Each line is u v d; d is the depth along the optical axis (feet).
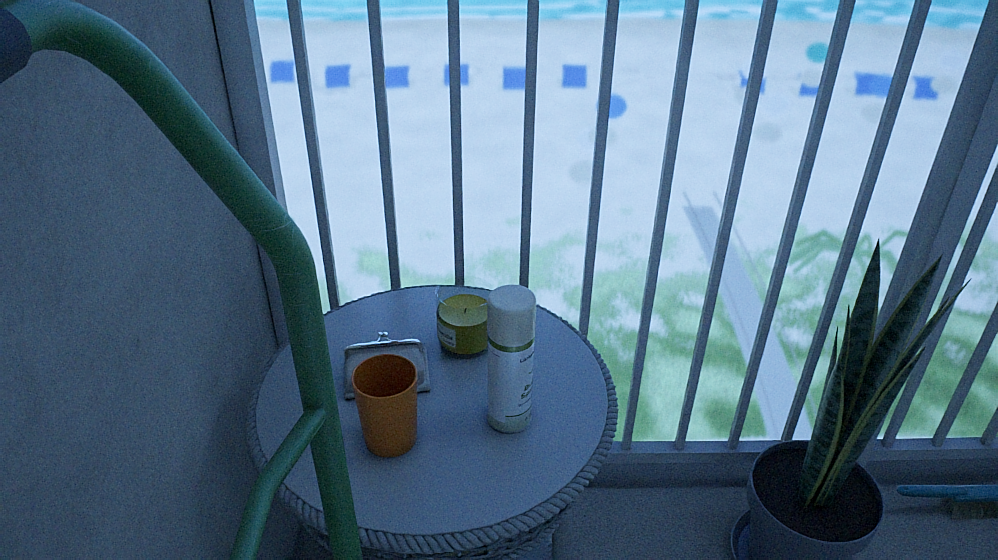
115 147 2.440
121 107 2.476
